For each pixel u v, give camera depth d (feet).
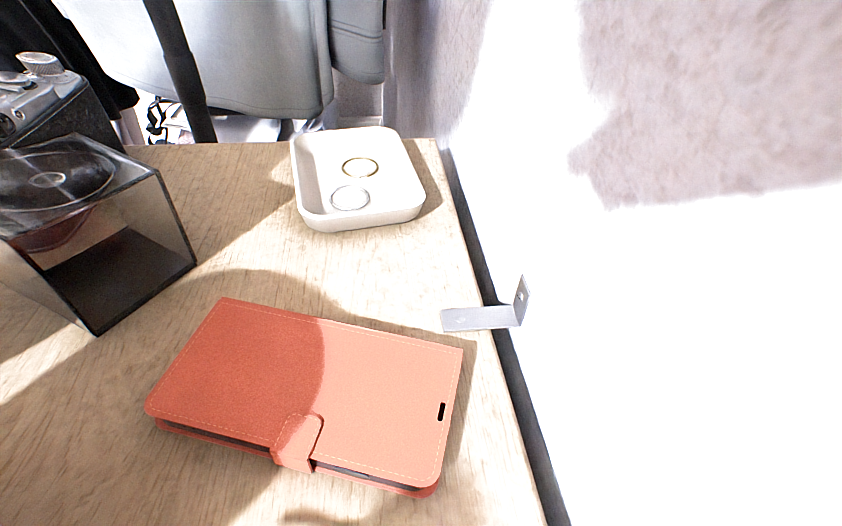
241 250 1.093
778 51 0.358
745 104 0.379
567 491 0.772
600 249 0.619
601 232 0.614
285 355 0.827
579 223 0.675
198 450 0.749
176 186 1.268
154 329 0.919
